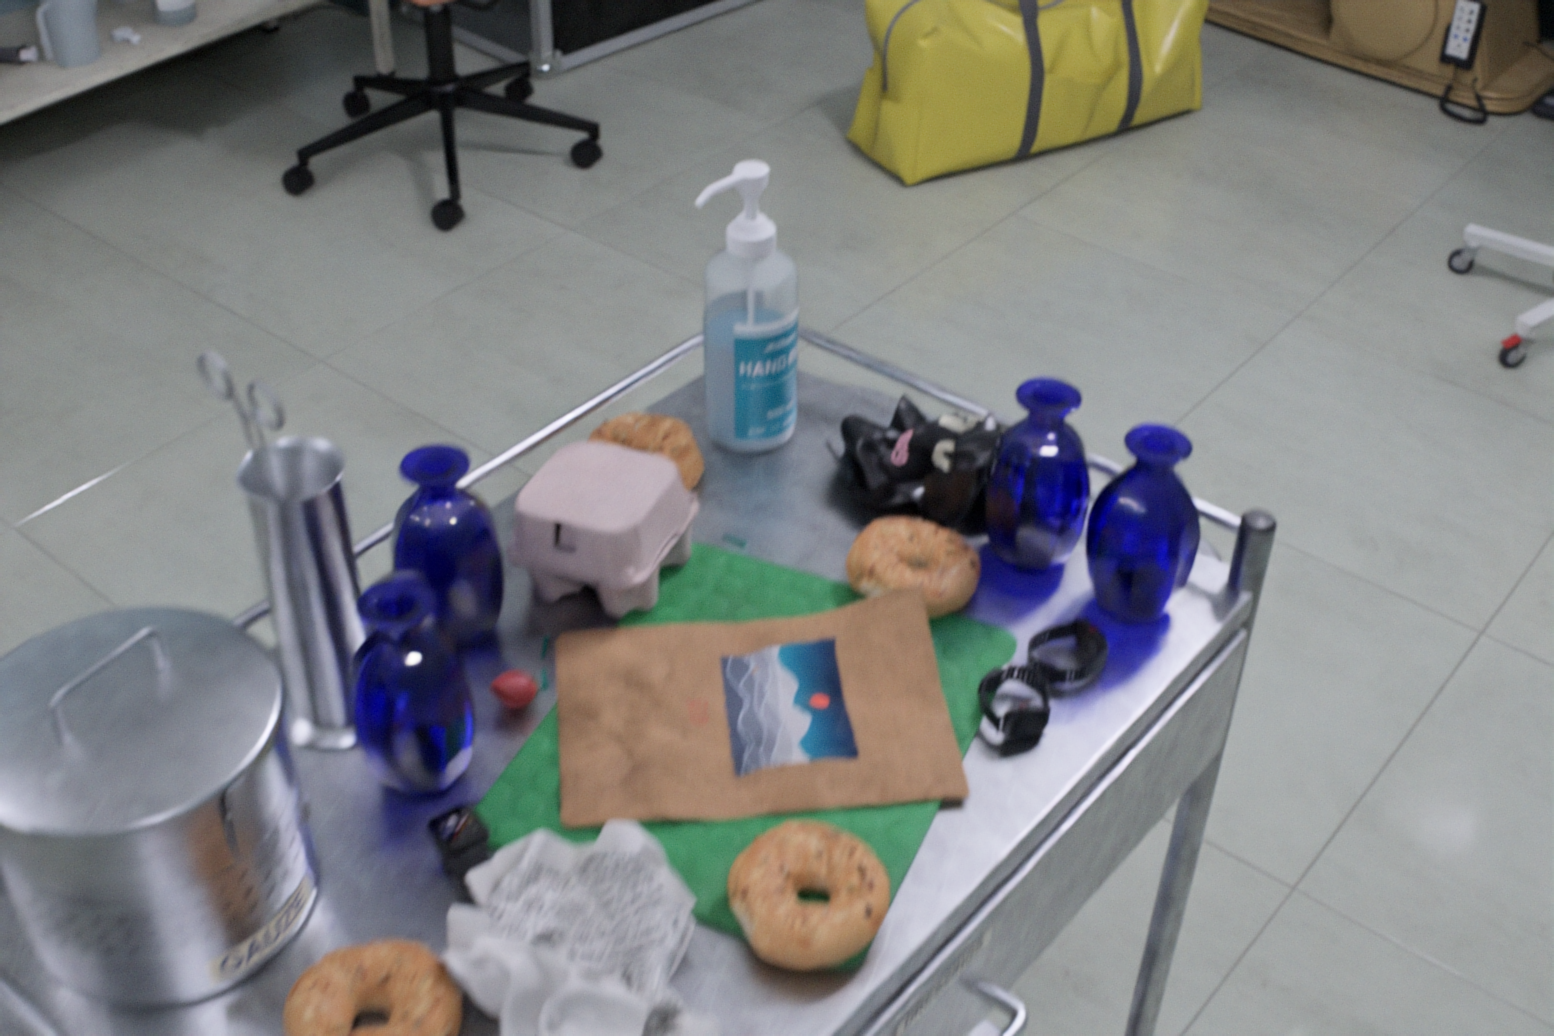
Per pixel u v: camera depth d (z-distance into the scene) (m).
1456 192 3.537
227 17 3.518
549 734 1.046
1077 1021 1.923
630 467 1.139
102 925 0.840
